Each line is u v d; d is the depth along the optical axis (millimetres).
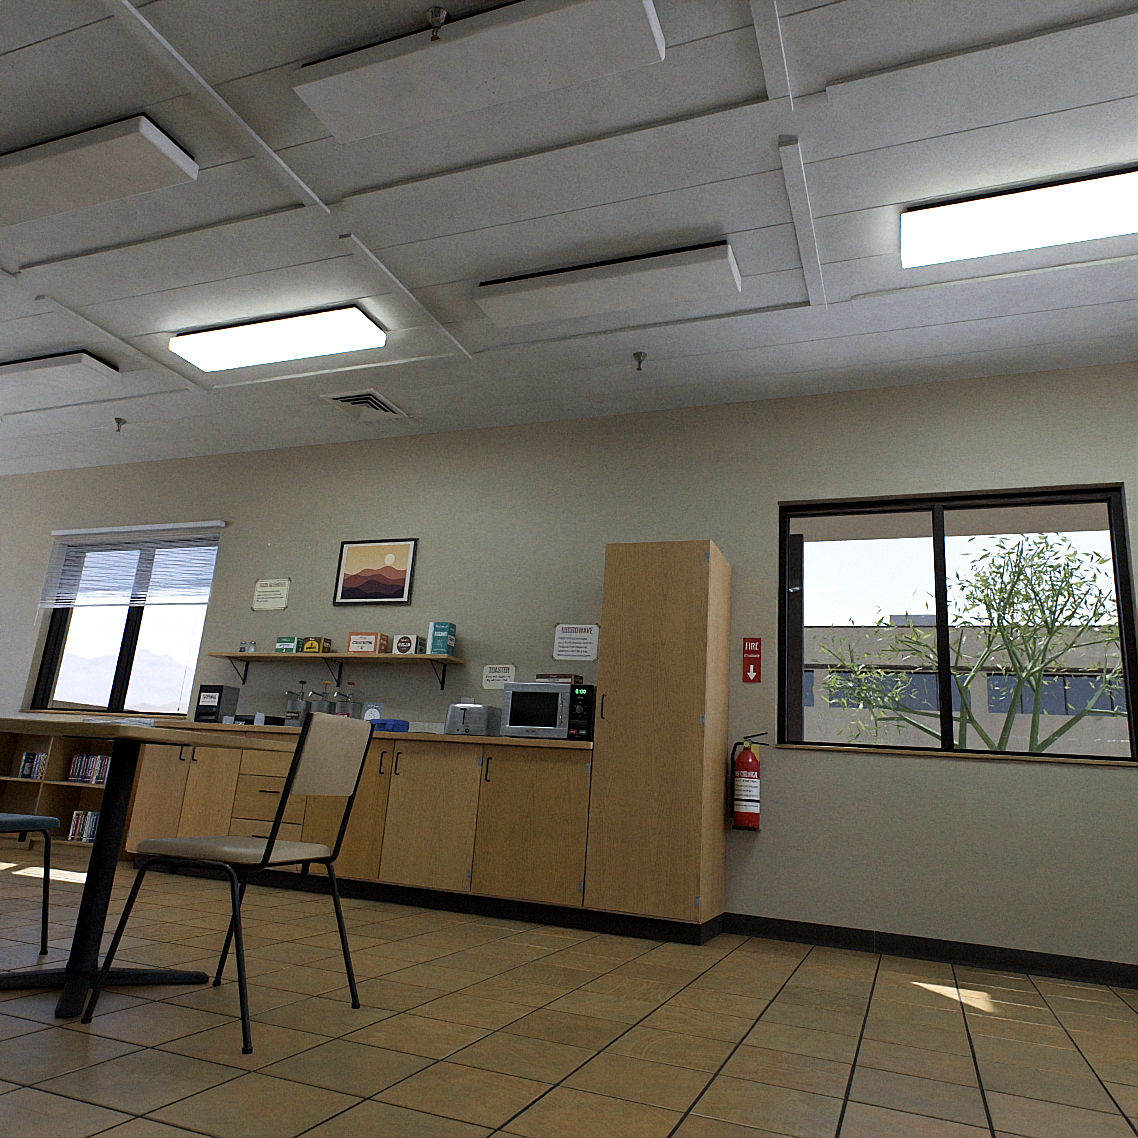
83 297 4507
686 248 3720
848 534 6766
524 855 4293
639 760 4204
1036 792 4054
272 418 5881
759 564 4833
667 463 5210
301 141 3270
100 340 4959
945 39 2652
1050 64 2716
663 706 4231
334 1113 1725
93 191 3497
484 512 5605
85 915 2553
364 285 4197
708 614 4275
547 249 3811
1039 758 4070
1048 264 3677
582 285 3887
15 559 7194
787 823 4420
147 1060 1956
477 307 4316
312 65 2868
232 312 4541
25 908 3725
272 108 3119
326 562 5979
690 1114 1857
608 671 4385
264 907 4156
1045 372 4538
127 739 2560
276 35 2811
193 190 3599
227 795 5059
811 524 6589
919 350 4423
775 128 3040
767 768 4528
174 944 3191
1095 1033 2881
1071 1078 2345
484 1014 2526
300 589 6001
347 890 4695
